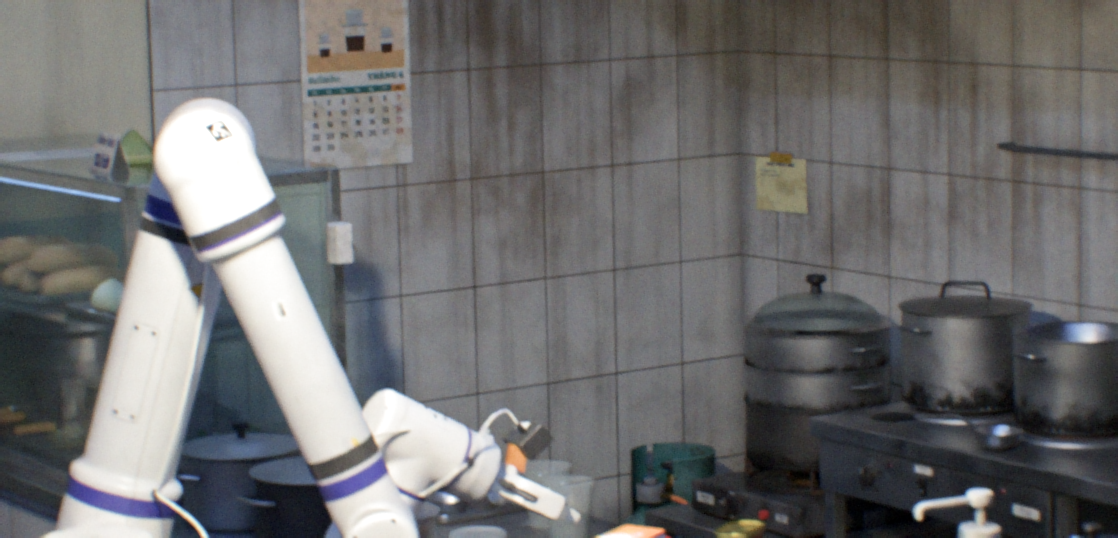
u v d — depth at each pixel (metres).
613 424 6.527
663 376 6.600
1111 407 5.289
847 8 6.290
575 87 6.362
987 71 5.934
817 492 5.933
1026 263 5.894
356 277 6.069
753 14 6.572
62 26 5.611
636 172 6.490
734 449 6.752
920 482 5.399
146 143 4.900
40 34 5.585
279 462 4.387
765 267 6.630
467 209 6.222
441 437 3.821
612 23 6.405
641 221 6.514
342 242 4.784
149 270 3.730
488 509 4.541
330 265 4.826
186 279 3.727
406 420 3.797
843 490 5.610
